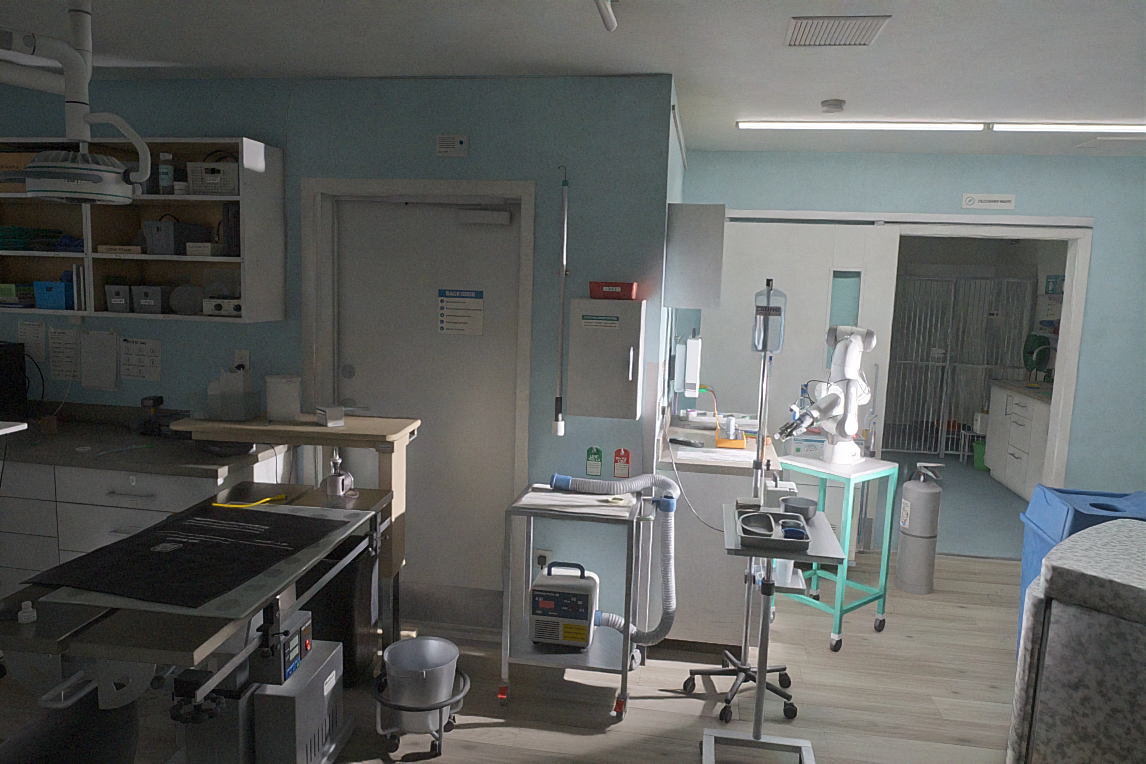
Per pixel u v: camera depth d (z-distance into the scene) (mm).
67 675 1872
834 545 2387
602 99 3296
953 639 3931
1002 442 7064
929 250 9220
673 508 3277
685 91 3523
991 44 2688
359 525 2730
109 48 3111
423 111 3424
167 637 1798
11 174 1722
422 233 3641
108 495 3161
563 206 3325
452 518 3787
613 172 3325
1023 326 7964
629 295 3233
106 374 3818
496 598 3799
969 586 4650
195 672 2168
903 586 4541
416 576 3855
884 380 5014
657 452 3520
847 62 2974
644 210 3323
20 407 3751
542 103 3338
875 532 5630
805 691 3380
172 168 3349
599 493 3355
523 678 3412
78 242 3482
